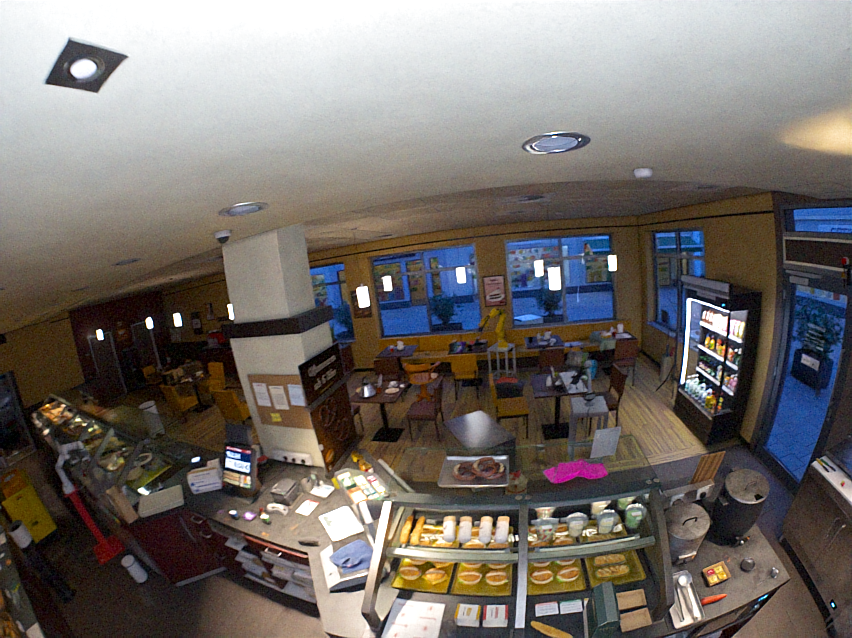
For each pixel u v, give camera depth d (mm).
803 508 931
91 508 2058
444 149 1041
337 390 2694
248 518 1814
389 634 988
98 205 634
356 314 7491
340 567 1359
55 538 1464
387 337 7646
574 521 1206
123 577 1513
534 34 382
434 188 1711
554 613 982
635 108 640
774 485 1683
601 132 865
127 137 404
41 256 730
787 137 493
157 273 3990
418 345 6748
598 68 471
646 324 5902
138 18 154
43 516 1395
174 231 1361
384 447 4356
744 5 132
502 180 1643
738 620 581
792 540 927
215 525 1782
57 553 1273
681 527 1035
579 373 3477
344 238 5345
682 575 887
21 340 3294
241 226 1767
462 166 1297
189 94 378
